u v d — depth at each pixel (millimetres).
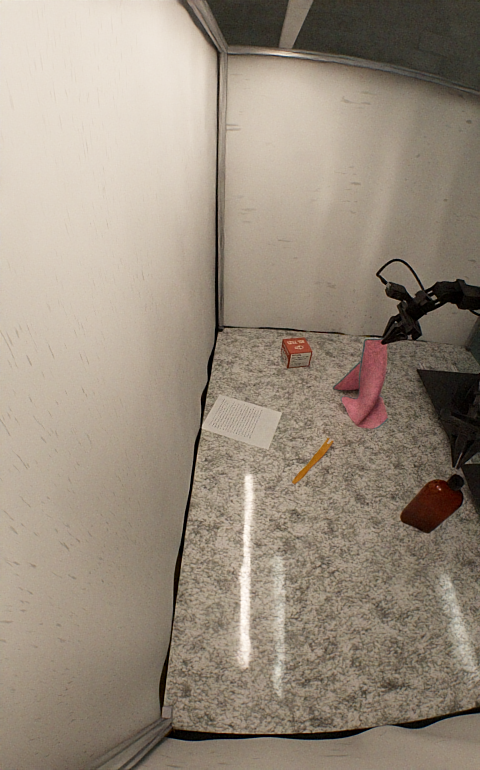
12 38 103
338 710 464
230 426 959
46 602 180
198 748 374
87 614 236
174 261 503
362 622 586
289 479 840
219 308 1248
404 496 810
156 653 447
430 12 833
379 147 853
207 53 581
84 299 232
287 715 459
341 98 762
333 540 722
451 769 217
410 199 953
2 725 115
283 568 671
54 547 204
